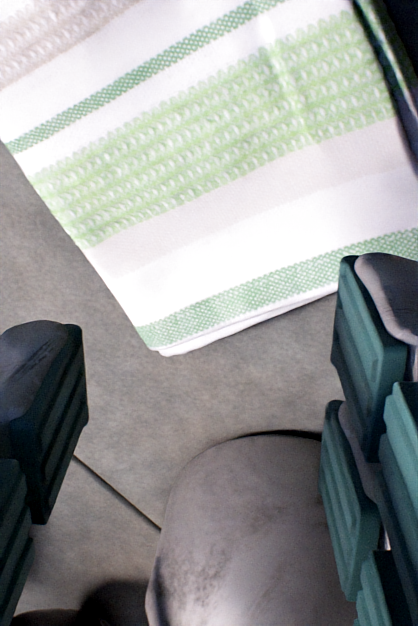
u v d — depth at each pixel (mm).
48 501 109
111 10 280
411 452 81
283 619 355
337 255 319
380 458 93
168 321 356
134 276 354
